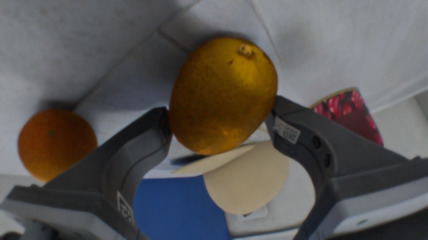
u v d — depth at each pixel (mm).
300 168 636
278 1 64
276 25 76
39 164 68
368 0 67
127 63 77
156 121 87
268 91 65
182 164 334
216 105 62
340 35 90
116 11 55
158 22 65
